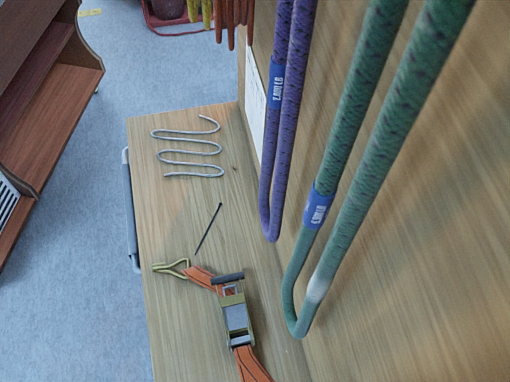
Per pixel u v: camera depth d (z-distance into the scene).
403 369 0.443
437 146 0.314
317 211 0.462
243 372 0.952
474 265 0.294
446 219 0.319
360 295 0.537
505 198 0.252
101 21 2.684
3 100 1.830
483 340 0.297
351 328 0.596
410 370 0.426
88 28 2.650
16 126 2.120
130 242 1.167
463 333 0.321
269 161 0.710
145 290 1.032
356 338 0.582
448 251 0.323
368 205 0.343
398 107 0.247
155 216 1.127
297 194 0.773
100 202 2.076
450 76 0.283
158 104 2.380
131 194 1.239
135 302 1.854
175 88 2.441
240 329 0.990
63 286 1.871
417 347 0.403
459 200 0.298
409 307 0.406
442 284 0.340
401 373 0.450
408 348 0.423
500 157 0.250
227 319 0.980
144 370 1.723
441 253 0.334
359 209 0.347
